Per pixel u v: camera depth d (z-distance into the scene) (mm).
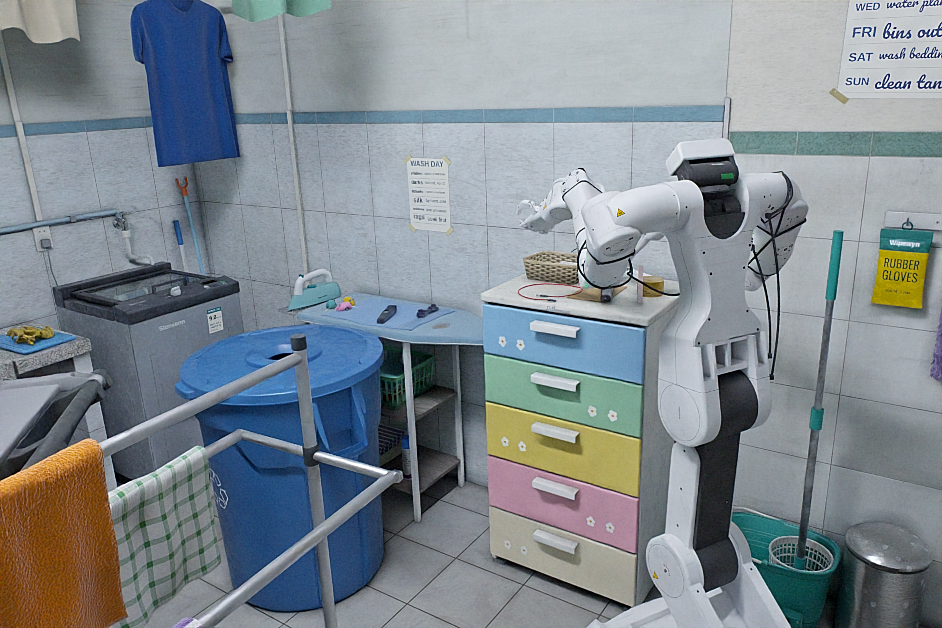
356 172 3187
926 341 2124
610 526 2370
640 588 2422
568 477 2427
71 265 3353
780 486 2492
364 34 2971
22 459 1462
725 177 1501
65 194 3287
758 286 1841
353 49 3024
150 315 3006
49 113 3190
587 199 1836
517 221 2790
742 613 1742
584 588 2504
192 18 3146
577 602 2513
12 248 3132
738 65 2212
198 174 3814
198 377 2344
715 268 1499
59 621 946
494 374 2472
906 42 1959
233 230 3775
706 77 2270
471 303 3023
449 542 2871
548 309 2284
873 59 2013
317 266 3490
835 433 2340
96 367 3186
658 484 2430
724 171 1498
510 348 2404
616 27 2386
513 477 2549
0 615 885
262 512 2378
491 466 2593
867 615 2185
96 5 3294
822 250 2216
